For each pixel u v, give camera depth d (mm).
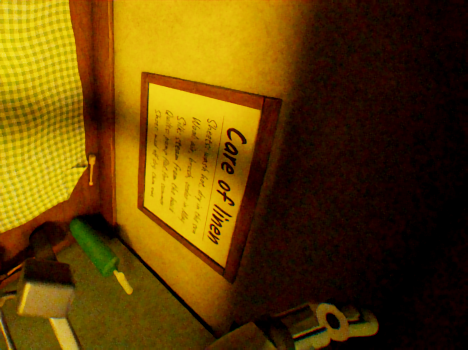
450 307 150
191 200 474
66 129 614
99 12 557
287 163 322
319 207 298
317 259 310
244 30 335
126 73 572
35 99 539
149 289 591
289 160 319
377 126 238
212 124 401
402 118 222
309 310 120
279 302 366
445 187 204
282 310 364
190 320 517
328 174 284
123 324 517
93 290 595
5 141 515
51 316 95
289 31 289
